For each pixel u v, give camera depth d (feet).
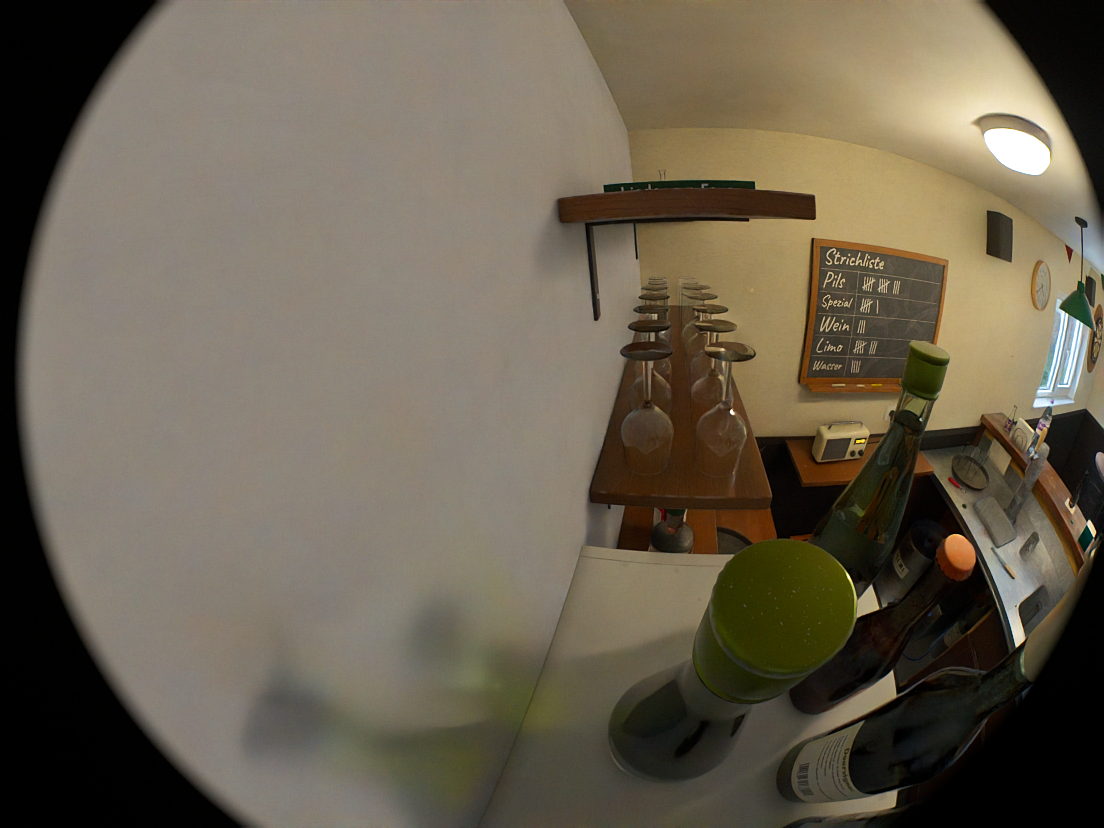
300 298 0.242
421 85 0.342
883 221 2.827
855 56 0.873
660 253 3.939
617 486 1.391
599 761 0.515
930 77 0.601
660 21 1.090
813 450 3.944
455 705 0.399
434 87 0.369
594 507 1.533
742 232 3.545
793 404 4.237
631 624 0.951
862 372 3.686
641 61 1.601
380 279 0.343
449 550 0.464
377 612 0.302
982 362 2.767
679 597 1.017
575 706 0.695
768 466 4.751
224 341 0.169
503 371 0.655
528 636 0.742
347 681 0.224
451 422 0.489
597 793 0.413
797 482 4.725
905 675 2.110
